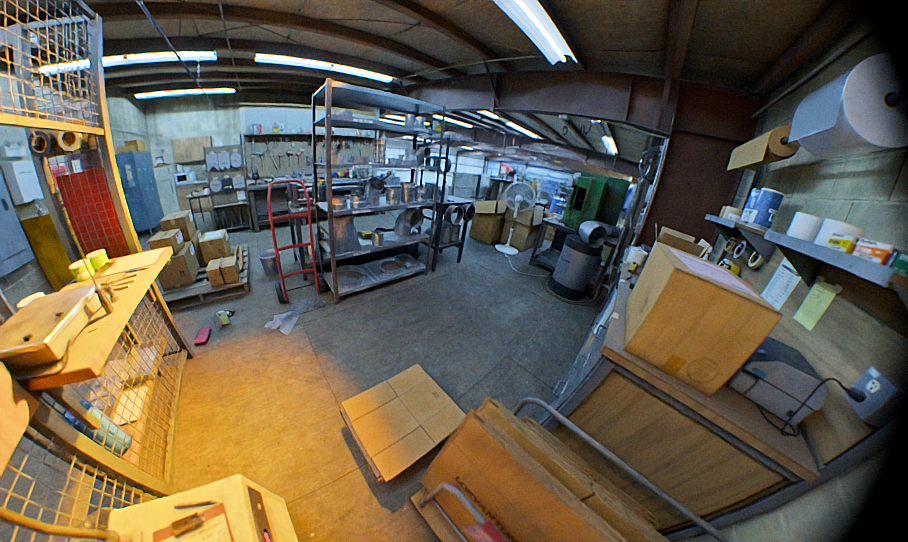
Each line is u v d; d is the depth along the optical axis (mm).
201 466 660
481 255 3307
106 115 556
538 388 1232
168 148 4203
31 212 923
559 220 2694
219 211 3681
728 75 600
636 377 433
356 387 1263
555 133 6007
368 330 1753
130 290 554
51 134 384
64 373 226
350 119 1452
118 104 2389
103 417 394
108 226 736
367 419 954
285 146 3997
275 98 5362
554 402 865
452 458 545
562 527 243
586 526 205
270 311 1847
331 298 2119
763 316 173
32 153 335
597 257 1976
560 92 1933
